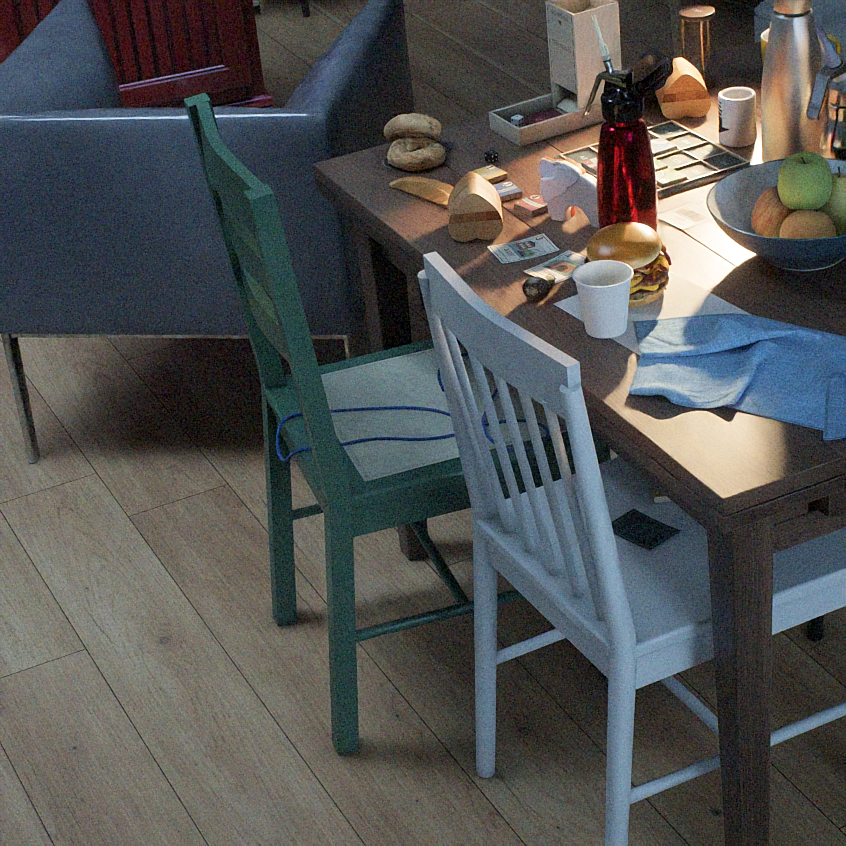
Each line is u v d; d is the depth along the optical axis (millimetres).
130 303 3927
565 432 3217
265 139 3715
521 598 3306
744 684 2719
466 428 2950
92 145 3780
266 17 6278
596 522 2630
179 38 5132
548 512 3033
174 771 3330
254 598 3716
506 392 2728
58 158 3803
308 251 3805
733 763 2796
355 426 3286
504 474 2874
